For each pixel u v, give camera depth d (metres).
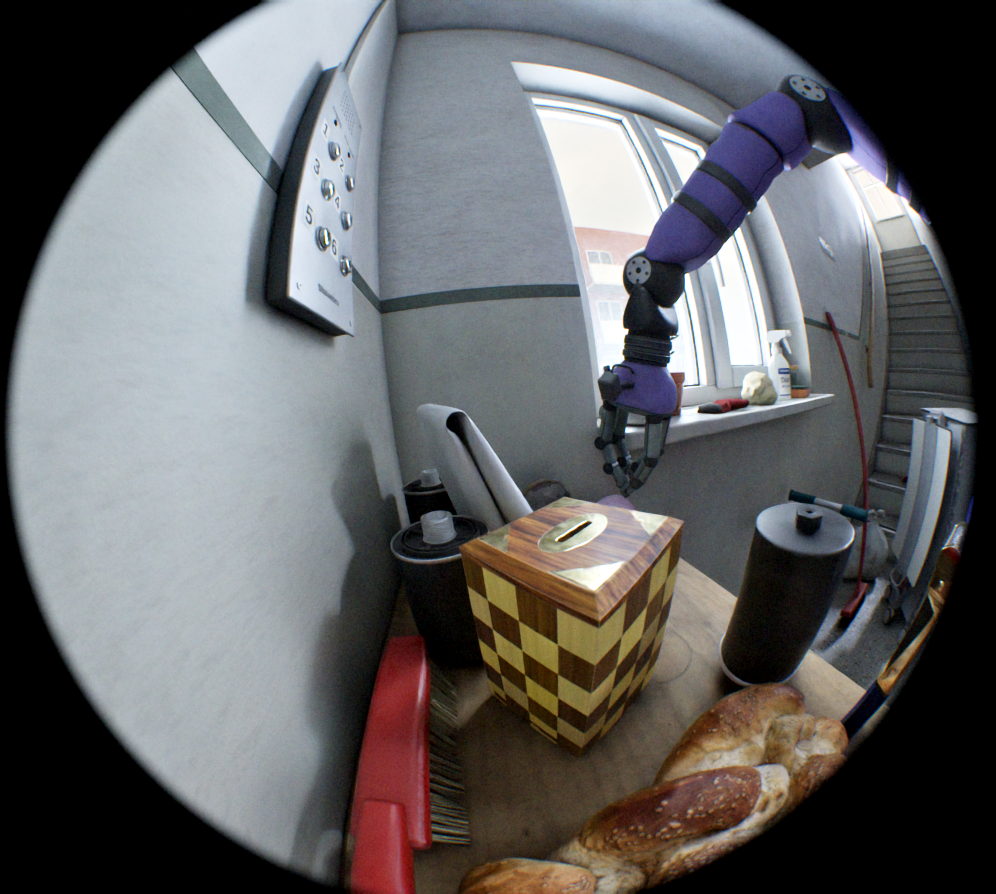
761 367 0.667
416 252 0.443
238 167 0.076
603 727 0.111
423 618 0.195
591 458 0.512
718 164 0.145
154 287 0.051
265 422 0.137
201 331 0.084
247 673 0.069
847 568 0.585
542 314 0.478
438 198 0.435
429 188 0.430
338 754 0.090
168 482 0.063
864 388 0.694
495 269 0.461
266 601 0.104
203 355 0.087
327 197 0.164
